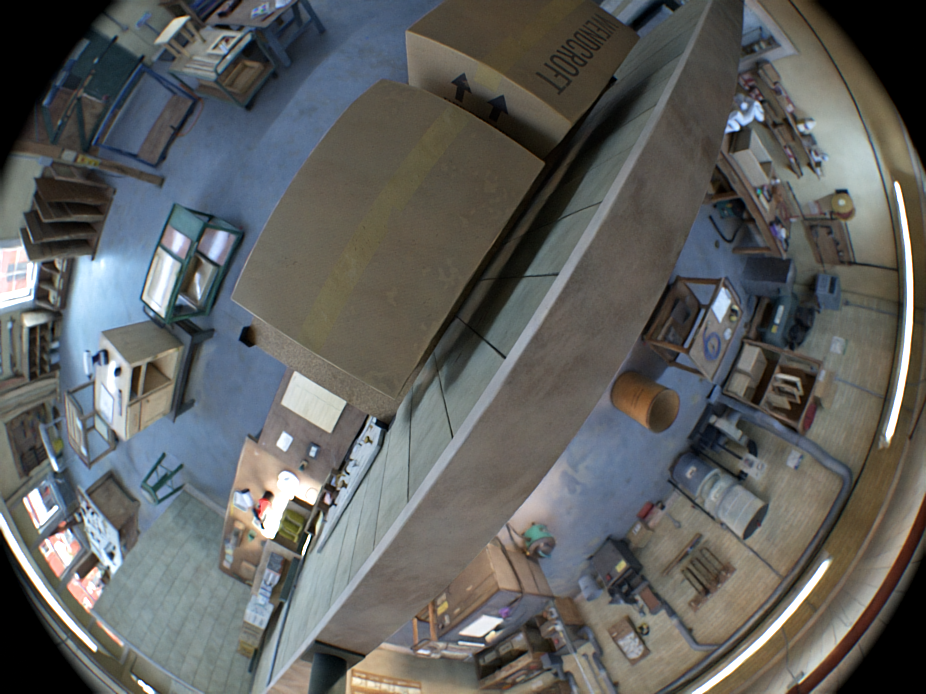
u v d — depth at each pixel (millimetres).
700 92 287
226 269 2298
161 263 1543
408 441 659
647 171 312
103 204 1621
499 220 486
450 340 842
